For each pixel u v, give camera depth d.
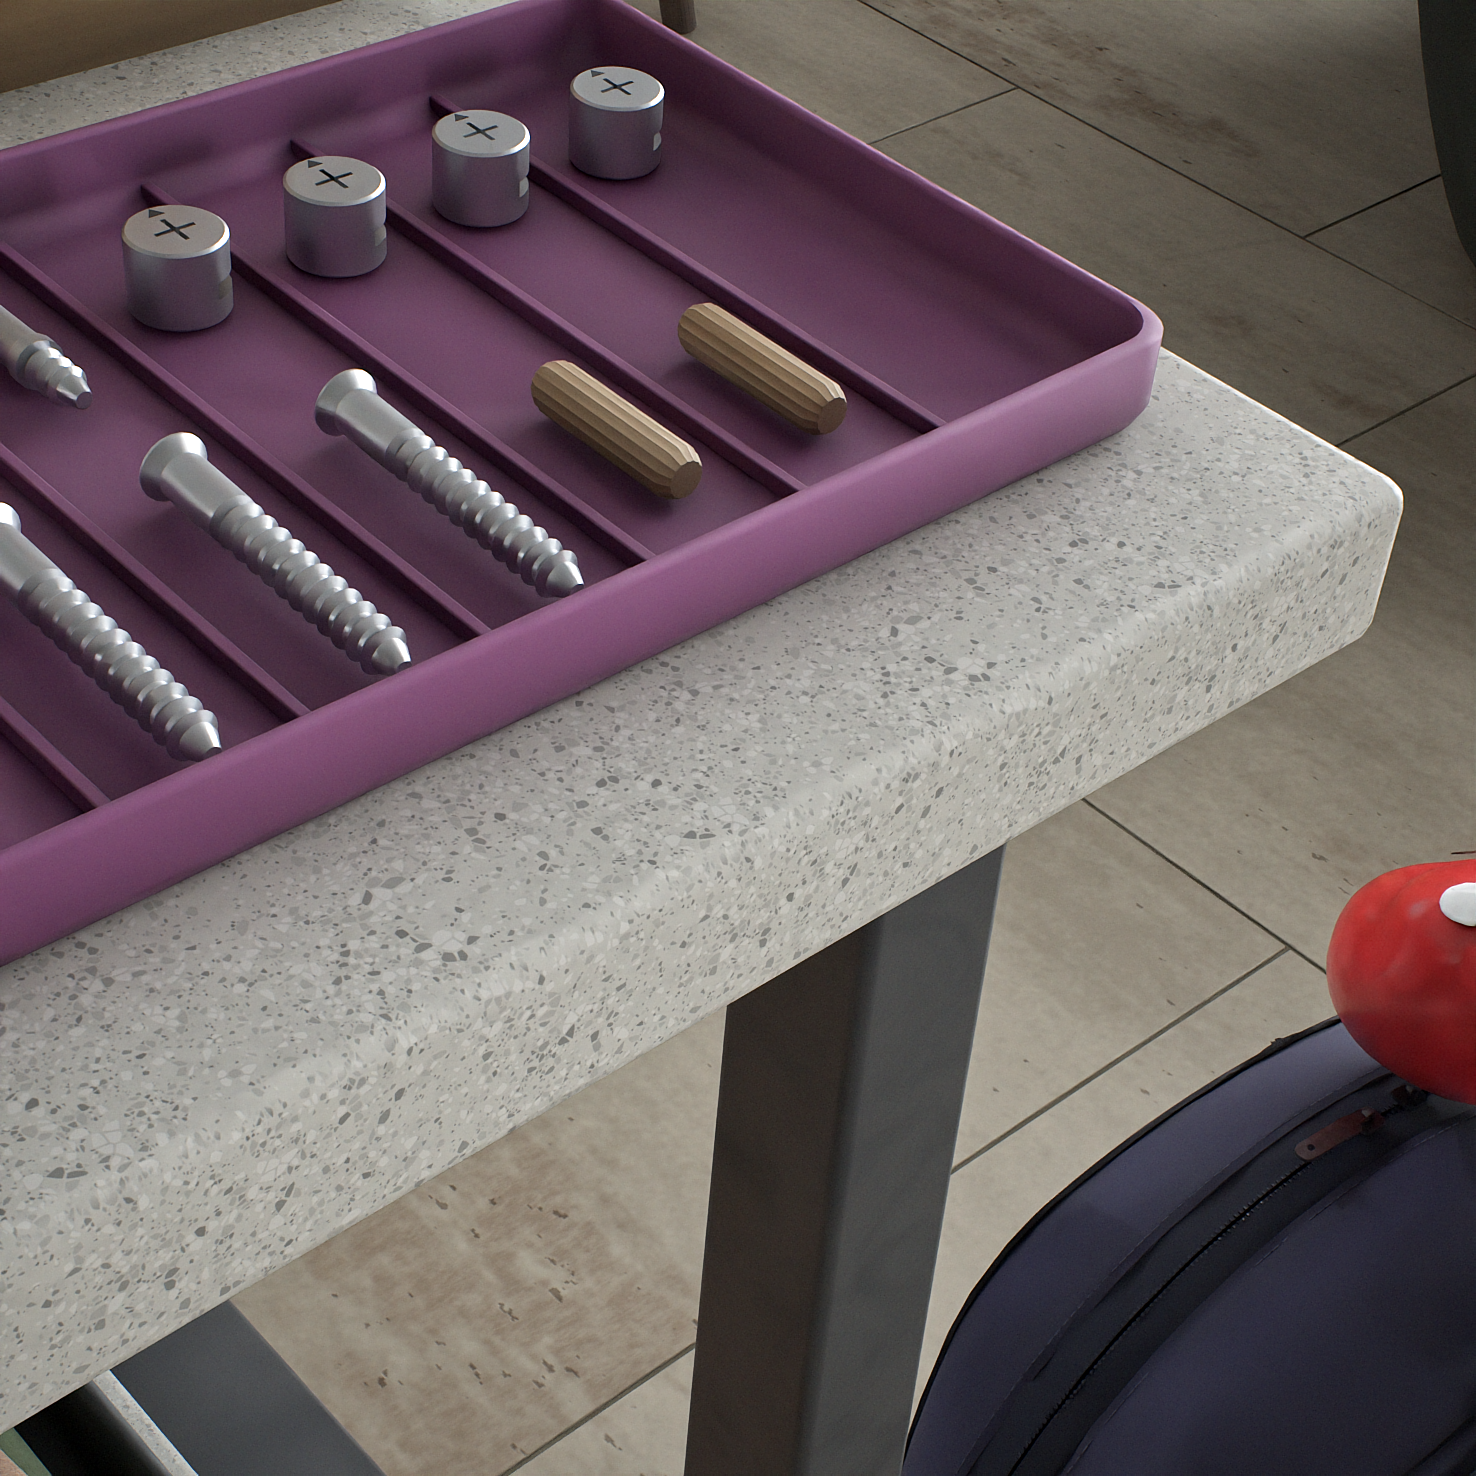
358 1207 0.308
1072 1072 1.365
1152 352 0.391
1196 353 1.906
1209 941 1.446
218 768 0.304
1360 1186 0.784
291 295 0.401
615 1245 1.259
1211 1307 0.771
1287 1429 0.740
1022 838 1.498
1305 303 1.969
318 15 0.484
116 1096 0.287
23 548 0.338
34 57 0.453
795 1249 0.481
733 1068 0.473
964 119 2.151
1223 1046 1.387
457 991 0.303
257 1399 0.815
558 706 0.342
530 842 0.322
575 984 0.314
